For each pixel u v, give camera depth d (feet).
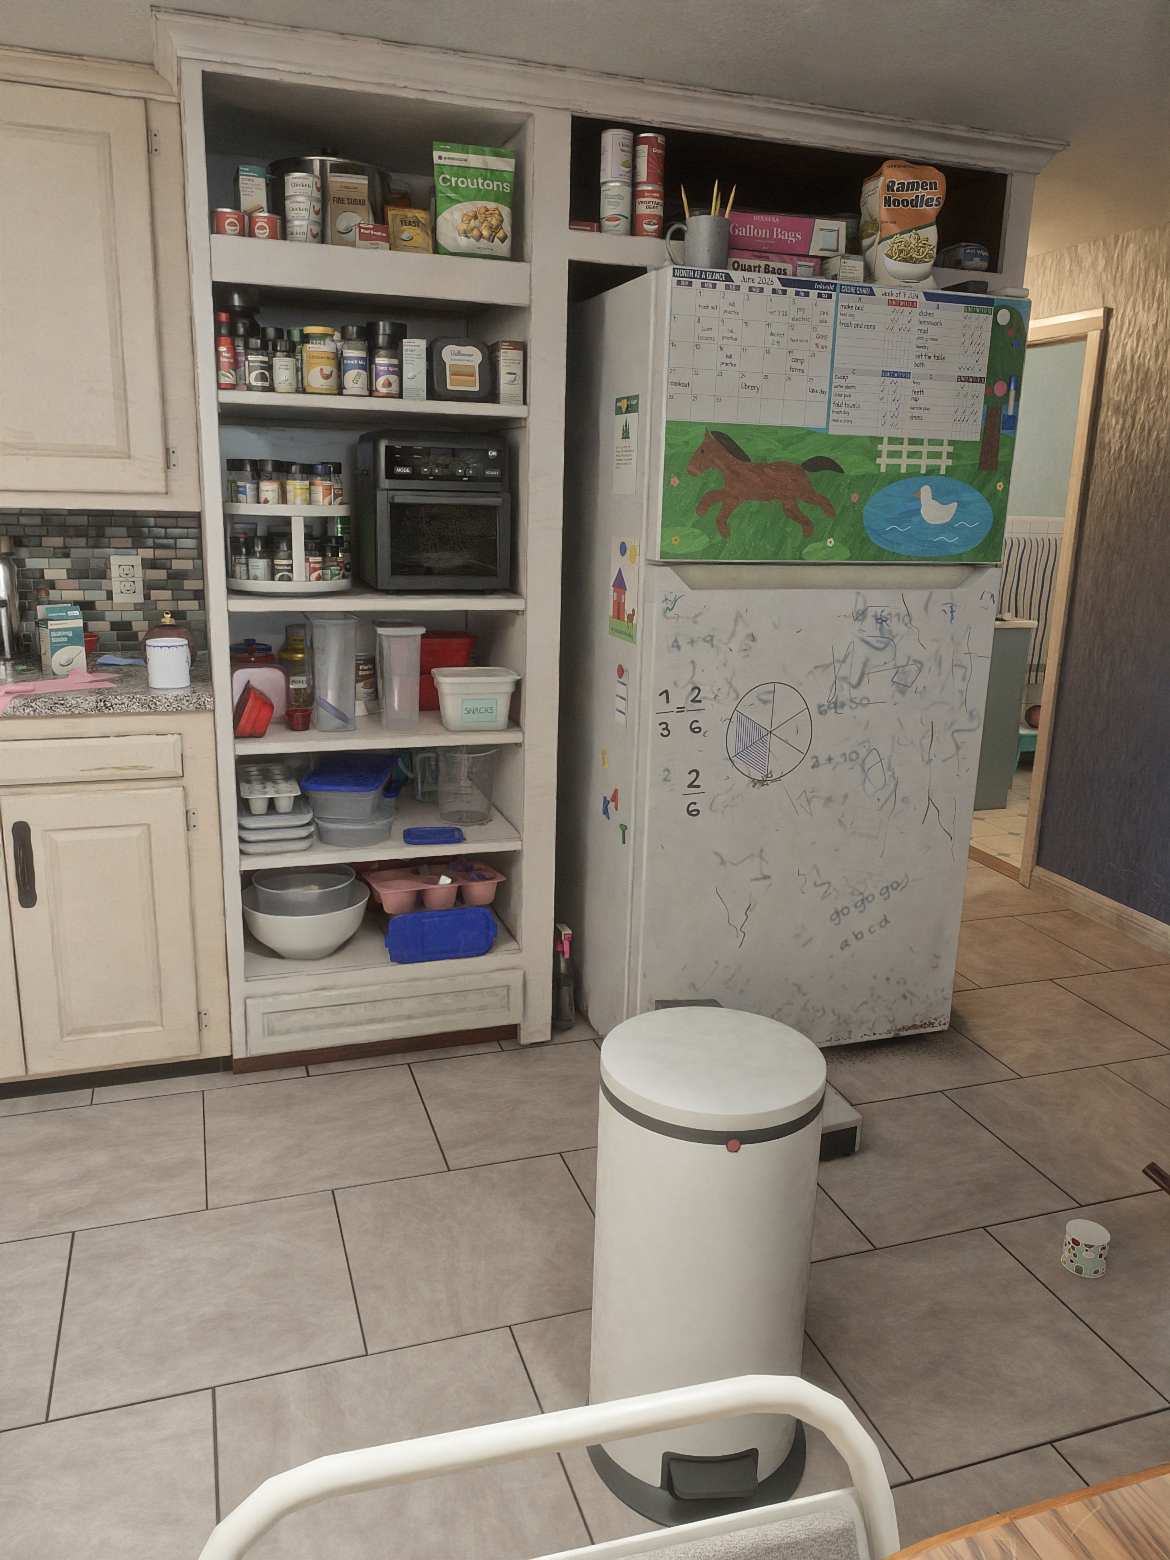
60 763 7.635
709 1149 4.725
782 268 7.985
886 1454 5.469
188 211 7.189
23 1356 5.920
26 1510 5.046
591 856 9.309
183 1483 5.204
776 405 7.690
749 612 8.002
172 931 8.150
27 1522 4.988
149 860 8.000
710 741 8.147
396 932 8.704
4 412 7.911
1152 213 10.835
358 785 8.526
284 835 8.302
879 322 7.780
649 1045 5.166
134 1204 7.177
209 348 7.330
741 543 7.856
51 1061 8.100
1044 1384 5.929
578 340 8.938
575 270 8.509
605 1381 5.301
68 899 7.874
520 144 8.031
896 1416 5.696
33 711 7.500
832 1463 5.409
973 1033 9.790
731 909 8.540
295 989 8.543
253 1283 6.503
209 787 8.055
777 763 8.364
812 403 7.768
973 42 6.880
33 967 7.906
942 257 9.119
